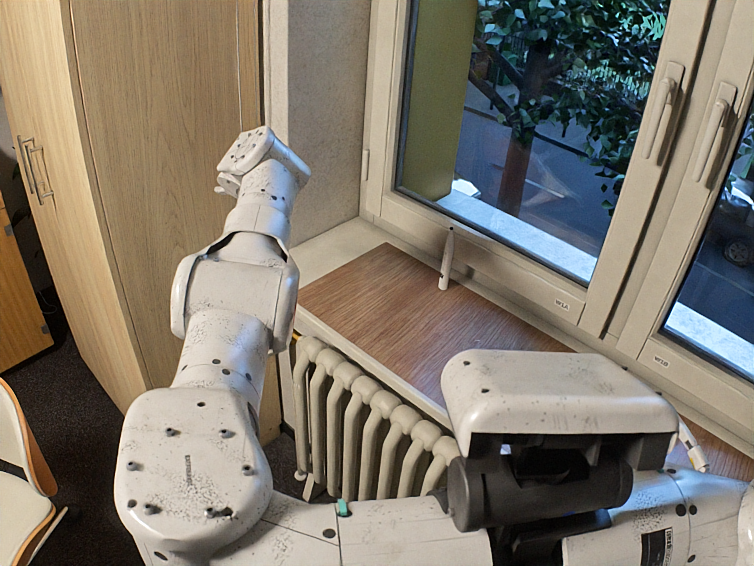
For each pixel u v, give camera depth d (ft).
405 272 4.315
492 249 3.984
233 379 1.547
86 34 2.633
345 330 3.747
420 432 3.712
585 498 0.990
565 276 3.732
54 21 2.565
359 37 3.900
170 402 1.284
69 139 3.109
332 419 4.252
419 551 1.034
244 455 1.150
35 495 3.830
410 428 3.770
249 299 1.748
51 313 7.504
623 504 1.020
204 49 3.284
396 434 3.805
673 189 2.881
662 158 2.784
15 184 6.543
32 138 3.892
